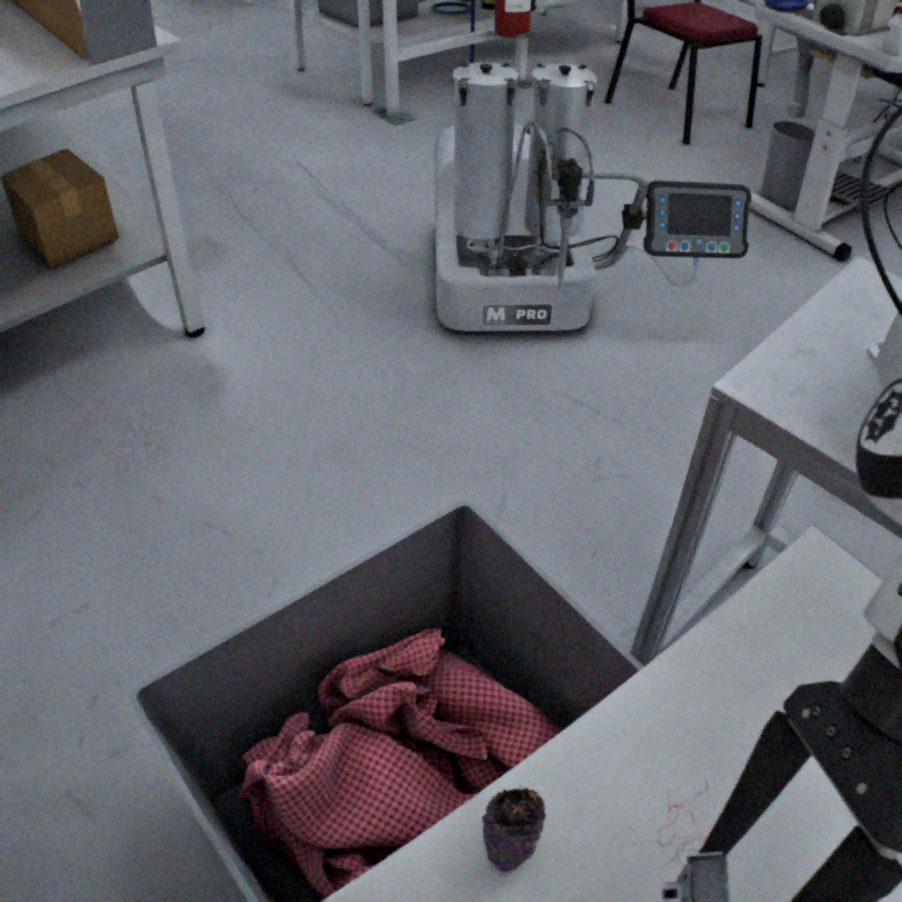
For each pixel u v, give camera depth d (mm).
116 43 1669
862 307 1152
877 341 1079
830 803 664
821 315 1133
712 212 2099
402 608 1423
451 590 1494
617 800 675
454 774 1336
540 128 1887
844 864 346
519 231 2375
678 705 739
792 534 1671
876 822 338
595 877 626
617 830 655
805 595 825
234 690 1247
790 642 785
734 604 819
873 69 2422
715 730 720
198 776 1316
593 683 1266
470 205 2117
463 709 1294
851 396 1010
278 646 1256
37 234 2071
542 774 693
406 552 1333
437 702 1299
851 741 384
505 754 1266
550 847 646
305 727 1268
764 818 658
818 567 850
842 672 759
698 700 743
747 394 1009
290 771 1149
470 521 1374
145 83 1796
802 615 808
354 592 1304
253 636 1202
